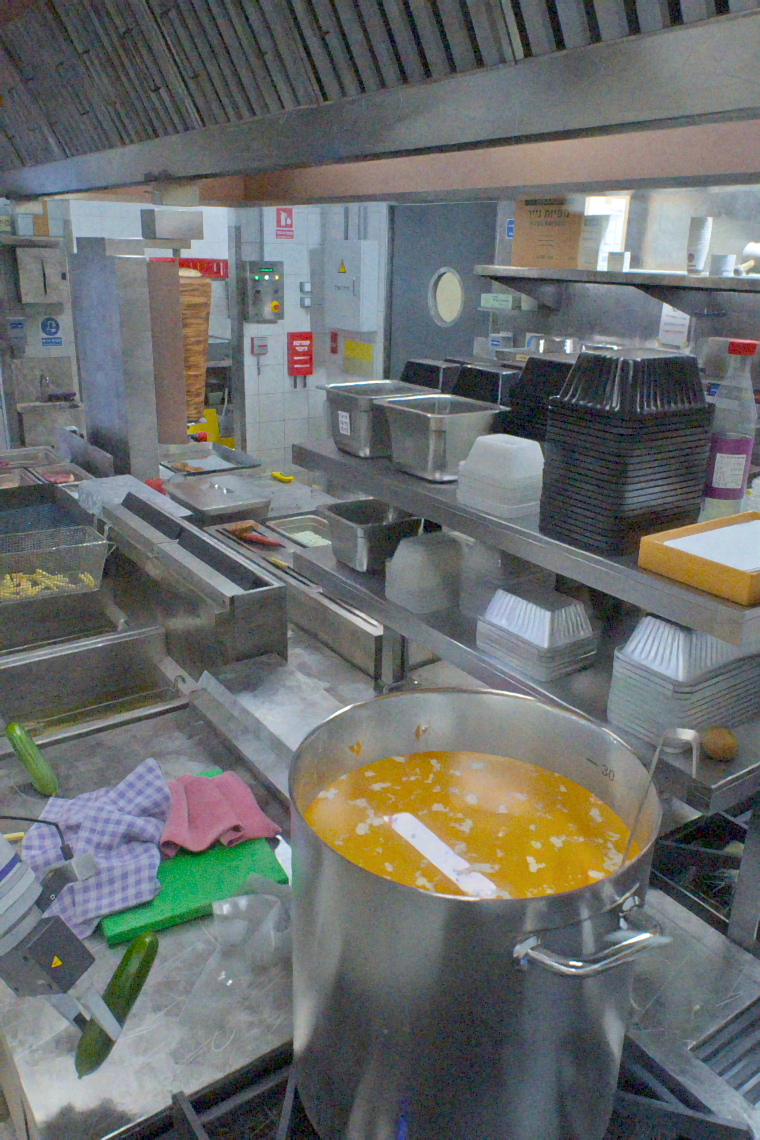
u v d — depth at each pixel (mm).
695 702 1024
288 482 3502
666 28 970
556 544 1107
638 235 4016
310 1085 871
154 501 2449
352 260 5669
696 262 3295
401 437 1390
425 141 1383
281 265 5890
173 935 1210
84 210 8052
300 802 900
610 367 1031
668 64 991
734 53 926
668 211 3867
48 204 4944
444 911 697
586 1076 798
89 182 2652
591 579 1068
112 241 3112
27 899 921
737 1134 910
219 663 1908
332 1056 817
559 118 1154
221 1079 1007
